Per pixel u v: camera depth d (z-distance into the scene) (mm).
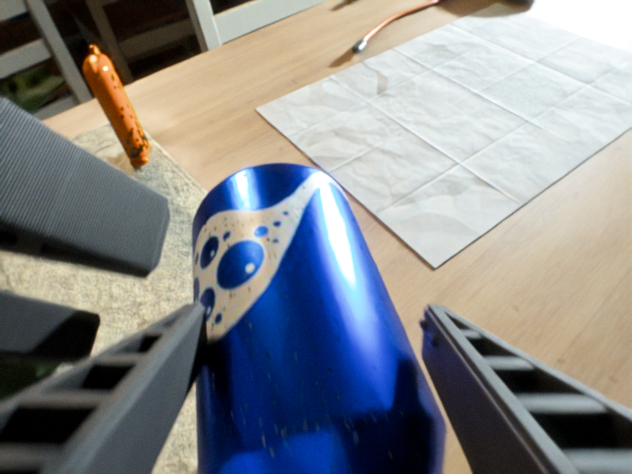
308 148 422
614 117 429
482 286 309
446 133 426
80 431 55
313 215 126
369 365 91
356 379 87
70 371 70
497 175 382
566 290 303
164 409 77
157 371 73
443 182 380
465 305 299
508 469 58
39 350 113
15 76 1084
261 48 568
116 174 68
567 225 341
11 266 340
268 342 94
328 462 78
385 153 411
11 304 114
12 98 1039
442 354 89
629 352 271
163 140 445
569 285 305
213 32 728
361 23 602
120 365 74
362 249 128
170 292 315
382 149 415
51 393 64
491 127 429
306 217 124
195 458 240
